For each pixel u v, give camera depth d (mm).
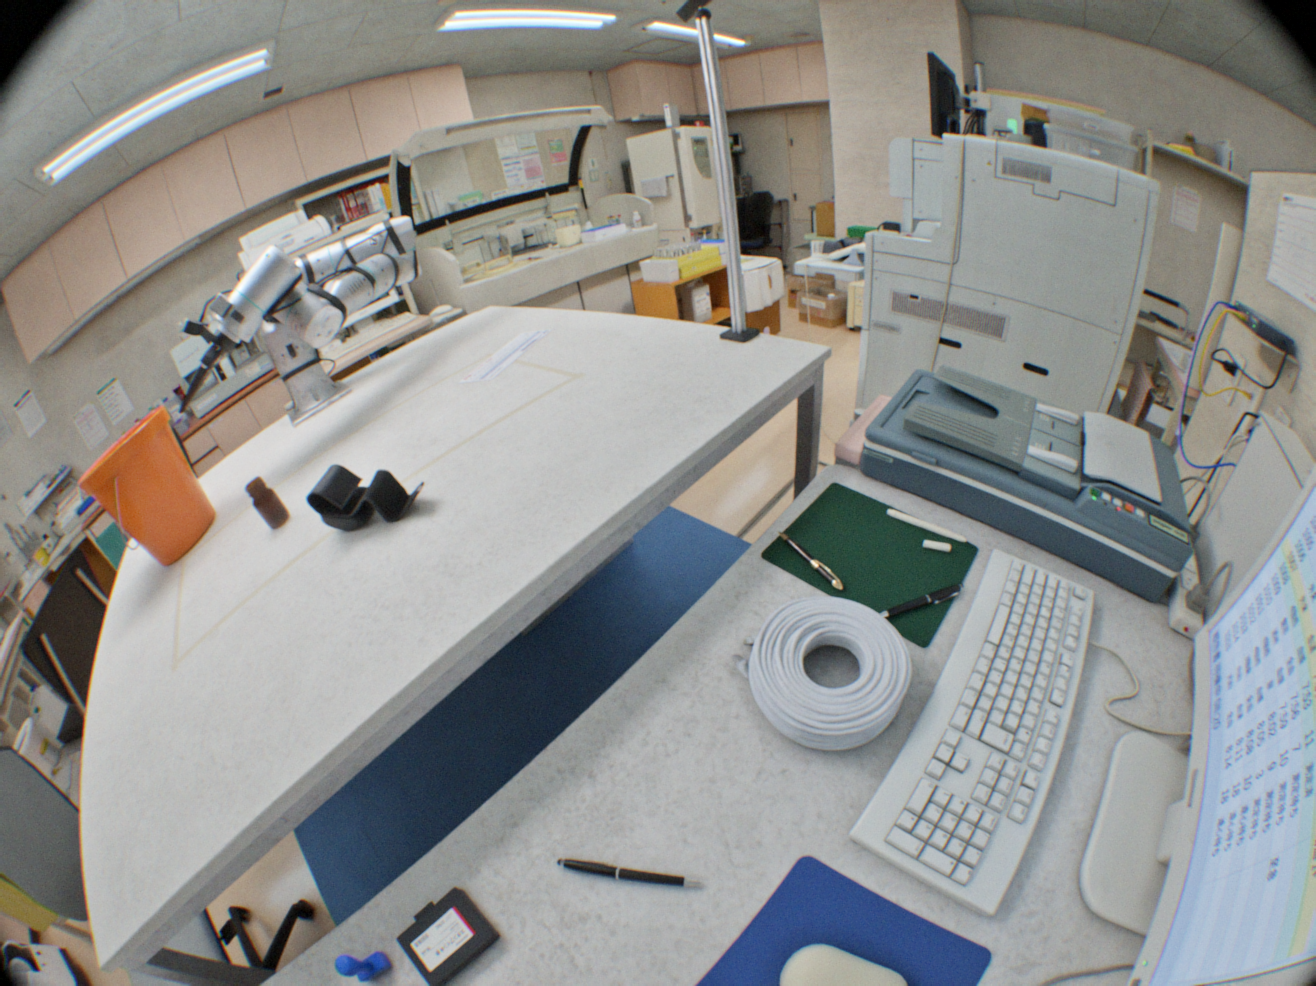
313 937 710
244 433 2143
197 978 186
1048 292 971
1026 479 531
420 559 505
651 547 1361
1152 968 94
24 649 472
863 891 303
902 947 255
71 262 822
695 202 3179
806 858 337
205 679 394
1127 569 436
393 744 963
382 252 923
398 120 2049
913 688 443
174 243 1378
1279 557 166
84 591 875
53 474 1288
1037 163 753
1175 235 1374
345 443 819
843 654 492
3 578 939
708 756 431
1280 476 234
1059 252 873
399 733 395
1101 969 159
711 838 368
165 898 177
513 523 528
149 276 1499
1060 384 1100
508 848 376
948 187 991
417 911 322
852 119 2198
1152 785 260
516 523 527
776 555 616
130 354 1600
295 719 351
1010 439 569
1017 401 644
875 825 336
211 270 1862
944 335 1314
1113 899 200
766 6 1817
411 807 838
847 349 2795
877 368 1580
